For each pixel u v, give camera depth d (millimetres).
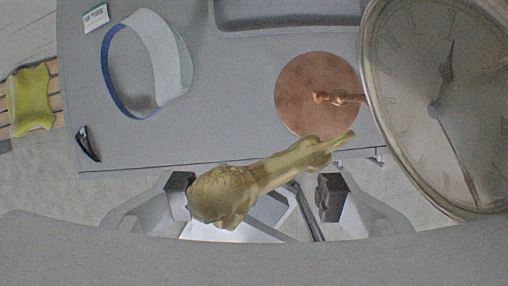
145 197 81
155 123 369
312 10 316
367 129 358
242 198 75
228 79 349
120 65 348
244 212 76
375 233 64
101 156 387
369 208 74
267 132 366
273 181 94
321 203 93
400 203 1307
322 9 314
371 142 363
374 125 356
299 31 301
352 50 330
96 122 372
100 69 350
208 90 354
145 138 375
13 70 726
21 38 484
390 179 1271
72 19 327
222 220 77
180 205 90
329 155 100
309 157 97
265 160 98
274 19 322
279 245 53
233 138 370
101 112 367
